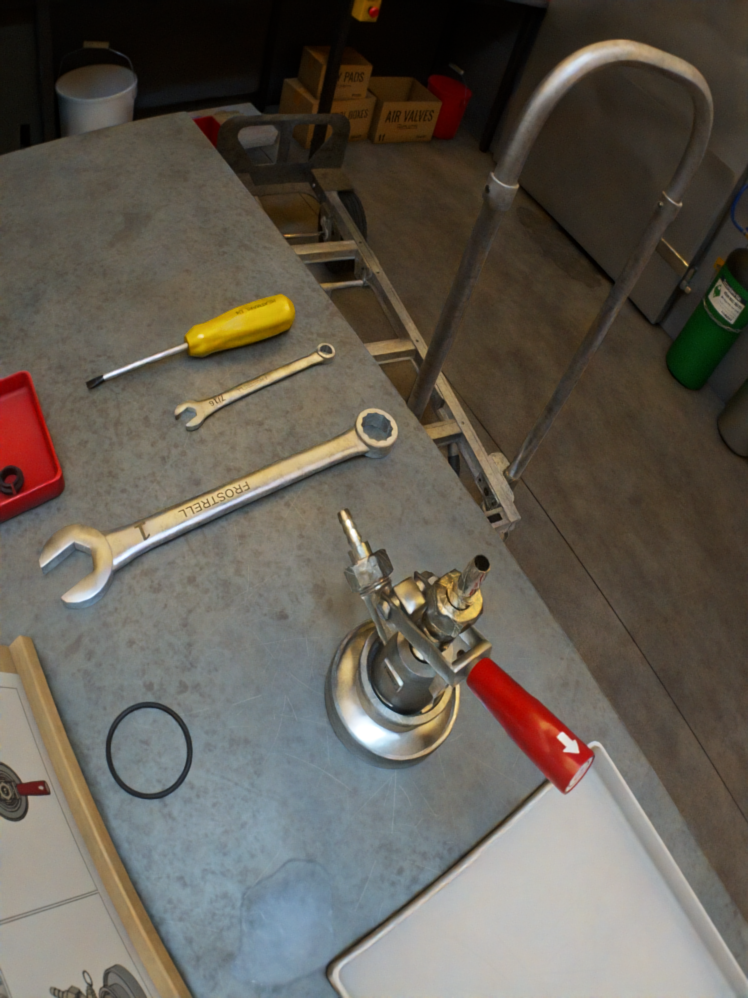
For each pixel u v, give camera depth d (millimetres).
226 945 319
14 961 214
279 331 560
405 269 2218
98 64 1884
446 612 307
